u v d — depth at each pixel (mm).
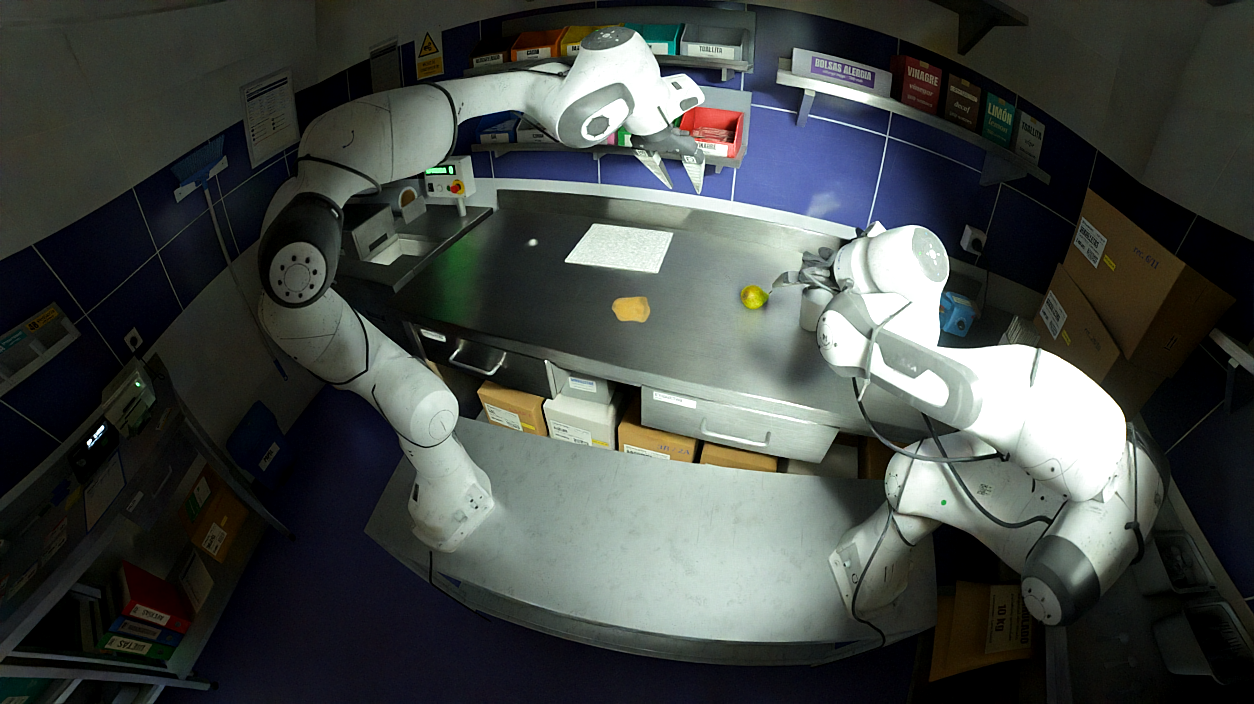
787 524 762
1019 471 320
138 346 603
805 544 723
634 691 971
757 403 804
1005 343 707
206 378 1069
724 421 867
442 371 1419
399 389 522
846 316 431
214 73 644
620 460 892
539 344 904
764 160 1148
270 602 890
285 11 831
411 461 651
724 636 588
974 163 867
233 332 1246
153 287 679
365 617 1027
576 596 652
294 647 777
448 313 989
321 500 1391
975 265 1063
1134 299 389
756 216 1275
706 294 1051
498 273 1127
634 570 698
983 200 922
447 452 664
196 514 720
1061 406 187
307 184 286
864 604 572
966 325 897
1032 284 979
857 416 748
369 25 1083
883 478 1096
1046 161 705
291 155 1363
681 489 837
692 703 929
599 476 860
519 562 698
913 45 732
